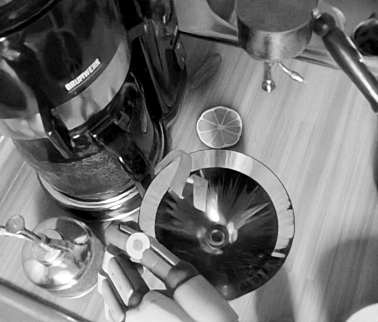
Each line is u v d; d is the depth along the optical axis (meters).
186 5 0.644
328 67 0.562
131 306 0.220
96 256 0.457
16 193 0.546
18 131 0.321
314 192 0.492
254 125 0.541
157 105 0.501
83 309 0.470
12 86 0.268
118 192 0.478
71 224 0.455
